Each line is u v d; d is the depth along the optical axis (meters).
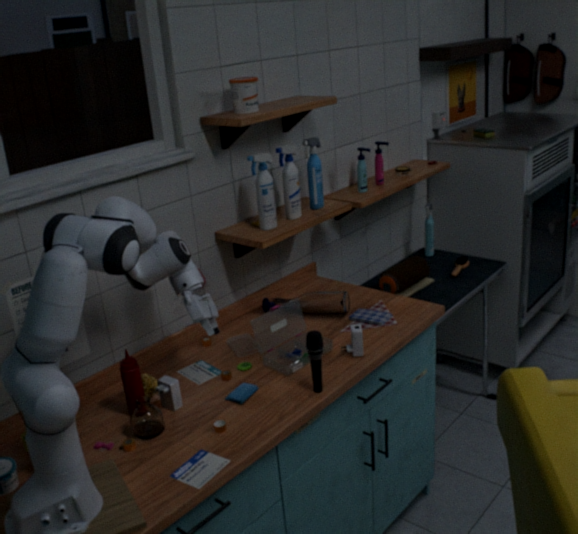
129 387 1.782
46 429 1.268
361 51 2.724
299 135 2.508
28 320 1.281
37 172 1.755
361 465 2.142
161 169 2.029
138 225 1.467
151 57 1.982
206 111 2.130
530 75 3.726
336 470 2.024
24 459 1.662
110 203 1.432
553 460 0.911
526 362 3.593
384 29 2.827
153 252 1.733
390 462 2.301
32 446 1.325
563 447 0.935
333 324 2.275
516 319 3.238
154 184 2.019
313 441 1.896
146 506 1.464
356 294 2.500
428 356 2.384
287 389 1.899
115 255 1.326
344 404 1.992
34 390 1.240
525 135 3.164
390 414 2.235
